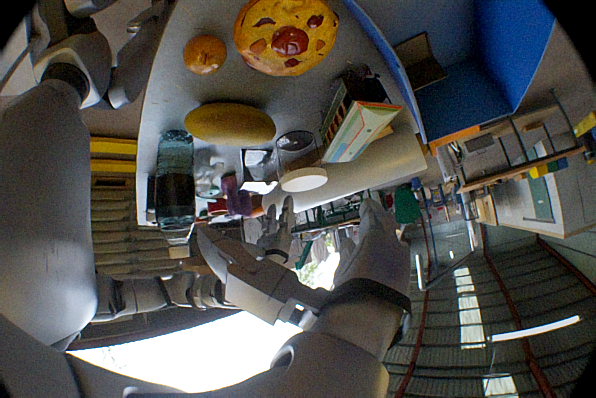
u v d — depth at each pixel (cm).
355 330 6.3
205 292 28.4
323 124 27.1
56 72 7.0
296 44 12.6
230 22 10.8
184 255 23.2
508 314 405.4
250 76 18.6
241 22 10.4
